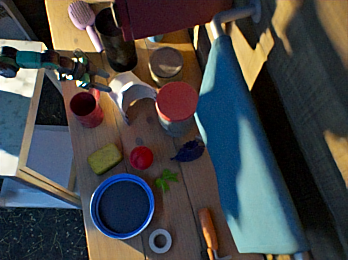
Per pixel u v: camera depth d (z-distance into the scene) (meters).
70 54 1.149
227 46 0.531
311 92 0.461
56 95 2.096
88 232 0.955
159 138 1.046
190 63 1.133
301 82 0.481
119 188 0.991
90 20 1.174
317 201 0.526
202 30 0.989
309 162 0.524
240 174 0.560
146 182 1.000
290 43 0.485
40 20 2.176
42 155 1.707
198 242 0.943
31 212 1.863
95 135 1.051
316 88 0.446
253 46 0.621
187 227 0.956
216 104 0.604
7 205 1.739
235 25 0.691
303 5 0.430
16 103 1.049
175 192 0.989
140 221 0.960
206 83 0.636
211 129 0.684
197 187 0.993
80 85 0.903
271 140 0.649
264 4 0.539
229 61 0.523
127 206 0.971
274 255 0.841
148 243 0.943
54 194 1.292
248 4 0.602
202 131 0.763
